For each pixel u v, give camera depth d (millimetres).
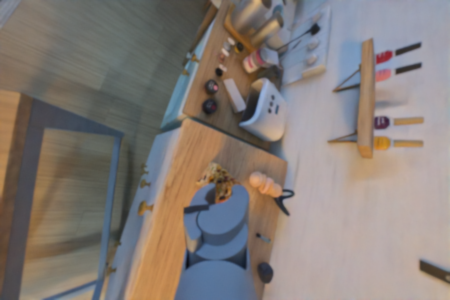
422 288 216
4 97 113
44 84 627
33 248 611
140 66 884
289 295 364
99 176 765
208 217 123
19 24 574
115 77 803
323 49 475
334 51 481
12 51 565
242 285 79
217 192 241
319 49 489
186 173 241
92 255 746
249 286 83
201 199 155
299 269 366
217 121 399
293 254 390
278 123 453
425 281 216
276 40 631
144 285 200
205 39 498
